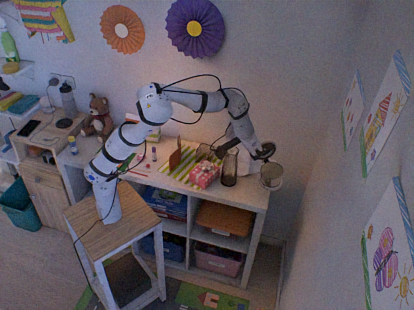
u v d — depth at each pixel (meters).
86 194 1.979
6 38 1.665
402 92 0.695
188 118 1.764
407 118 0.644
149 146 1.779
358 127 1.021
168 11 1.393
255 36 1.391
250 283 2.020
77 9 1.530
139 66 1.642
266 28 1.358
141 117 0.924
